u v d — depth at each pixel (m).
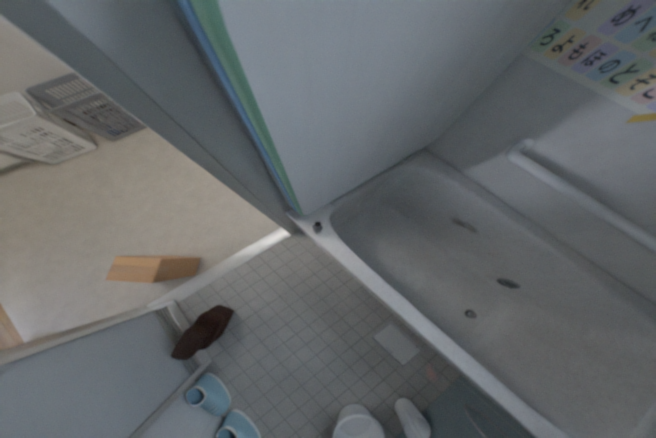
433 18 0.162
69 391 0.470
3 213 1.052
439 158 0.679
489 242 0.748
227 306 0.949
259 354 0.891
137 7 0.098
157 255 0.942
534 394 0.605
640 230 0.406
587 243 0.547
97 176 1.142
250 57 0.110
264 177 0.329
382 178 0.662
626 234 0.424
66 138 1.063
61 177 1.131
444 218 0.830
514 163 0.473
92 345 0.568
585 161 0.418
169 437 0.637
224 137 0.204
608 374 0.562
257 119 0.150
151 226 1.060
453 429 0.727
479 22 0.202
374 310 0.969
